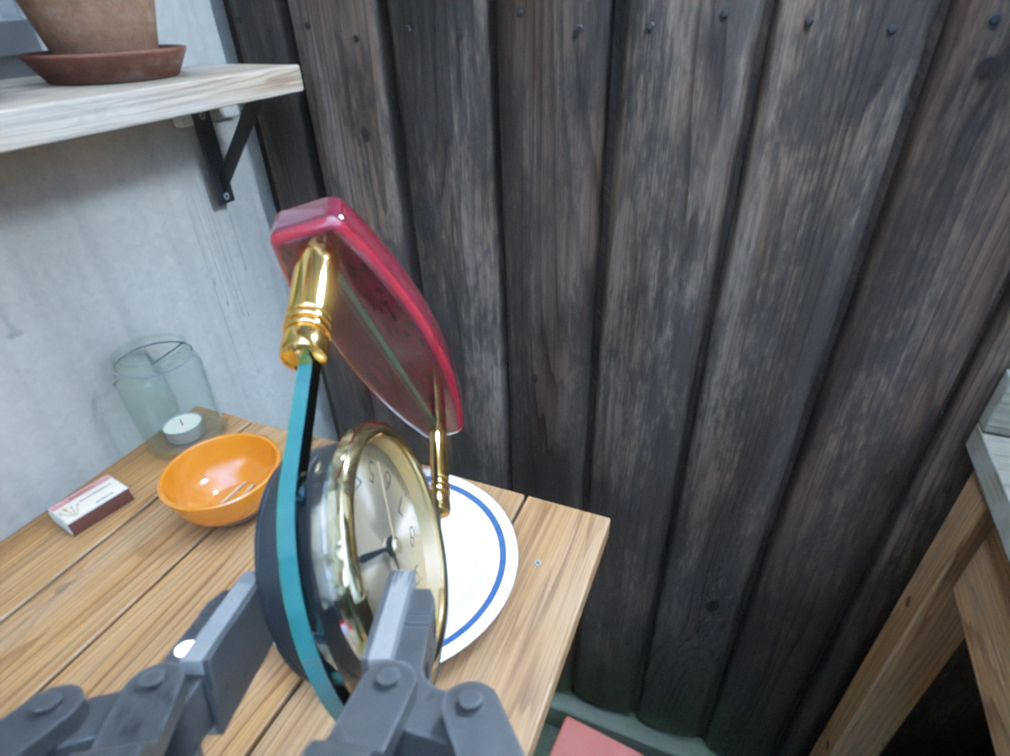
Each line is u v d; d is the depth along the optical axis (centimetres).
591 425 70.5
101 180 52.0
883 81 41.2
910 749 76.8
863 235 48.4
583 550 47.6
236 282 68.3
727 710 87.9
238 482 54.1
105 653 41.1
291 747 35.6
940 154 42.1
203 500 51.9
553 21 46.9
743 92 45.2
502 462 78.0
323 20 54.1
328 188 64.6
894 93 41.4
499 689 38.2
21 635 42.4
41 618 43.5
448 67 52.0
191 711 12.7
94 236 52.4
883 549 62.7
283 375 78.8
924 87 41.5
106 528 50.9
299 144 62.8
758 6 42.0
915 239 45.5
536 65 49.2
